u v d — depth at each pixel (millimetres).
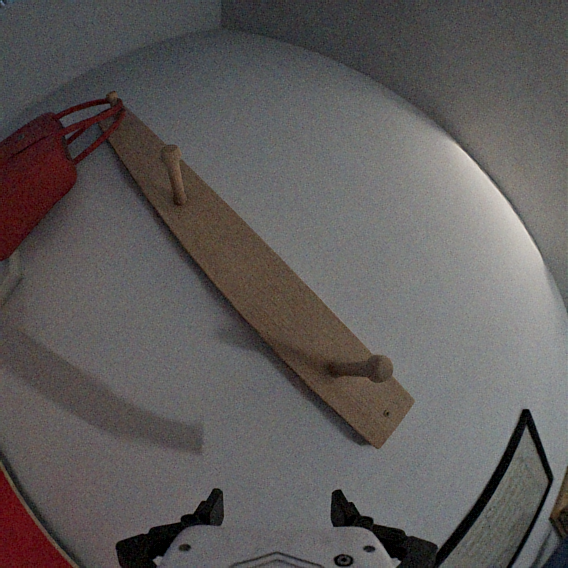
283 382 219
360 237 291
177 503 150
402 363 244
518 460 198
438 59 336
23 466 95
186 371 206
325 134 360
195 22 569
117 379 188
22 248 200
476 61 255
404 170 366
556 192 295
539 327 324
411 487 187
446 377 246
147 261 236
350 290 264
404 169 368
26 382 147
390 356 245
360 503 177
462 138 484
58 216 230
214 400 202
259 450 191
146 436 174
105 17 272
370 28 383
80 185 253
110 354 195
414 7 233
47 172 154
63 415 153
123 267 228
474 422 228
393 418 203
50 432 136
